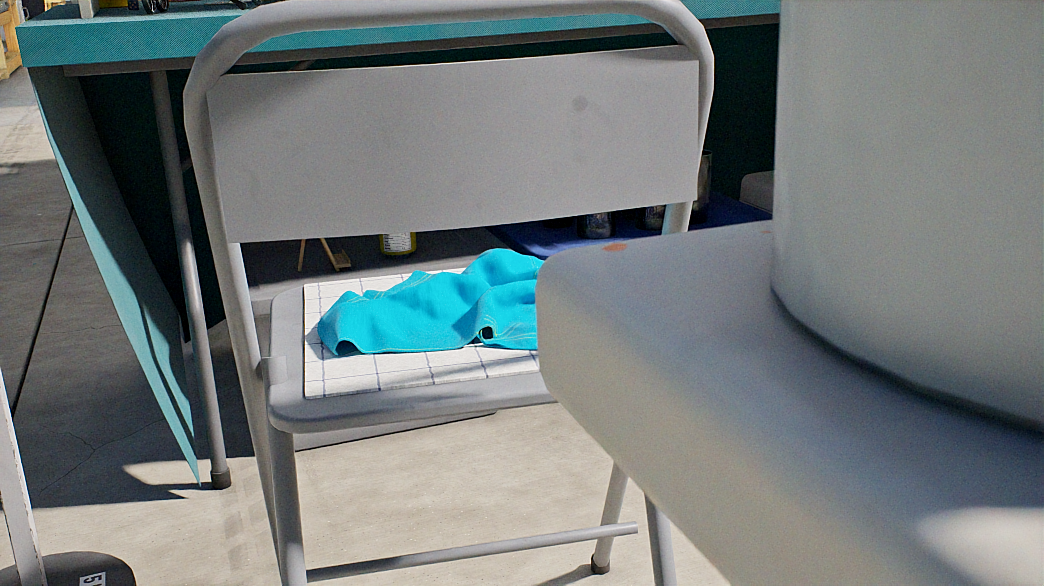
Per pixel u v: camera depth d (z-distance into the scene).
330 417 0.864
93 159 1.795
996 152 0.156
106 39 1.406
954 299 0.167
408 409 0.875
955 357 0.169
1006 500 0.147
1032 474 0.153
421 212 0.766
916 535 0.145
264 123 0.737
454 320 1.052
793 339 0.208
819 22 0.186
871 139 0.176
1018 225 0.156
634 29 1.696
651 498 0.227
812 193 0.196
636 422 0.224
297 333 1.055
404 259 1.851
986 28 0.153
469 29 1.562
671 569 0.992
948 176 0.163
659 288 0.242
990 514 0.144
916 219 0.170
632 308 0.234
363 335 0.998
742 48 2.563
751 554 0.183
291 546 0.932
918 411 0.175
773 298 0.232
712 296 0.235
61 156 1.480
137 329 1.605
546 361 0.278
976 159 0.159
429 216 0.768
